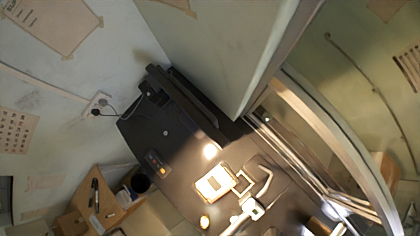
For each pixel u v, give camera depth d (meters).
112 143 0.817
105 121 0.632
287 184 0.543
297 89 0.218
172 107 0.695
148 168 0.624
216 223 0.527
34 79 0.187
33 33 0.118
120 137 0.857
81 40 0.273
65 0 0.143
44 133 0.309
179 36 0.311
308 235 0.445
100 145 0.714
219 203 0.553
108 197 0.672
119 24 0.348
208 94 0.625
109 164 0.955
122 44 0.422
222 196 0.561
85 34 0.272
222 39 0.192
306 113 0.222
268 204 0.528
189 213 0.550
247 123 0.638
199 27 0.208
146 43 0.512
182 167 0.612
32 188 0.290
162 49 0.613
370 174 0.154
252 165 0.572
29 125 0.227
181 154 0.629
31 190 0.283
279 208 0.516
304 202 0.505
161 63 0.689
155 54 0.605
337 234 0.218
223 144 0.308
